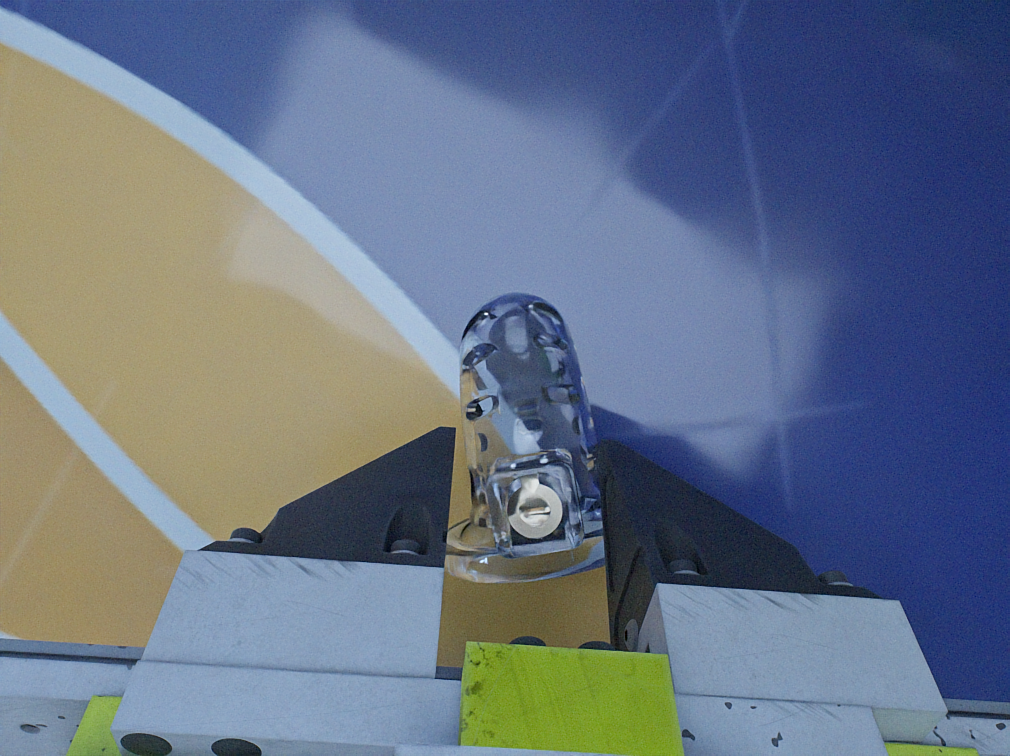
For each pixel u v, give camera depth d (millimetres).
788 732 114
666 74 233
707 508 165
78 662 123
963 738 128
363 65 237
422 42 236
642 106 234
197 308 245
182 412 248
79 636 255
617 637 163
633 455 188
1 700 119
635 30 232
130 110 242
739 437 239
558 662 108
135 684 110
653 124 234
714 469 240
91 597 253
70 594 254
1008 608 237
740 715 115
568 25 233
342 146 239
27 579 254
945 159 230
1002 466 235
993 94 228
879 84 230
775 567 145
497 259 239
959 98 229
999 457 235
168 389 247
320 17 237
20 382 250
